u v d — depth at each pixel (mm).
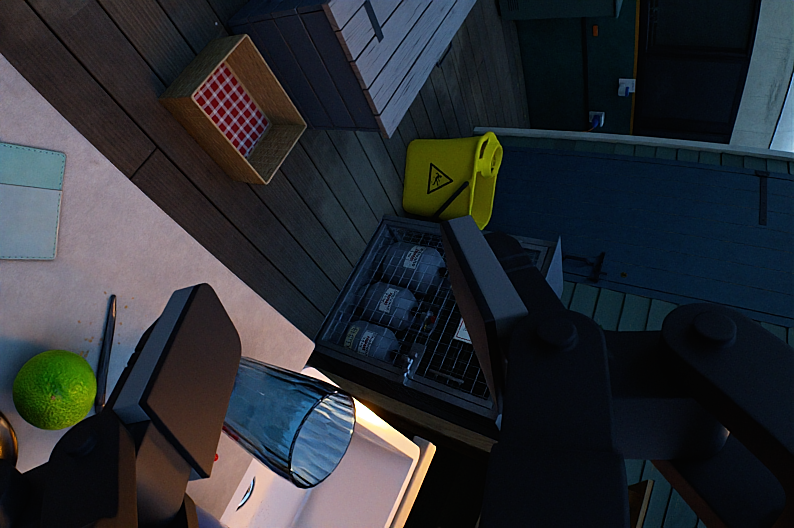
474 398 1592
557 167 2648
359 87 1283
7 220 256
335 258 2018
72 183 290
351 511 937
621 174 2456
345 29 1133
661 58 3094
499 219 2579
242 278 1577
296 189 1723
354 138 1966
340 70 1256
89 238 307
